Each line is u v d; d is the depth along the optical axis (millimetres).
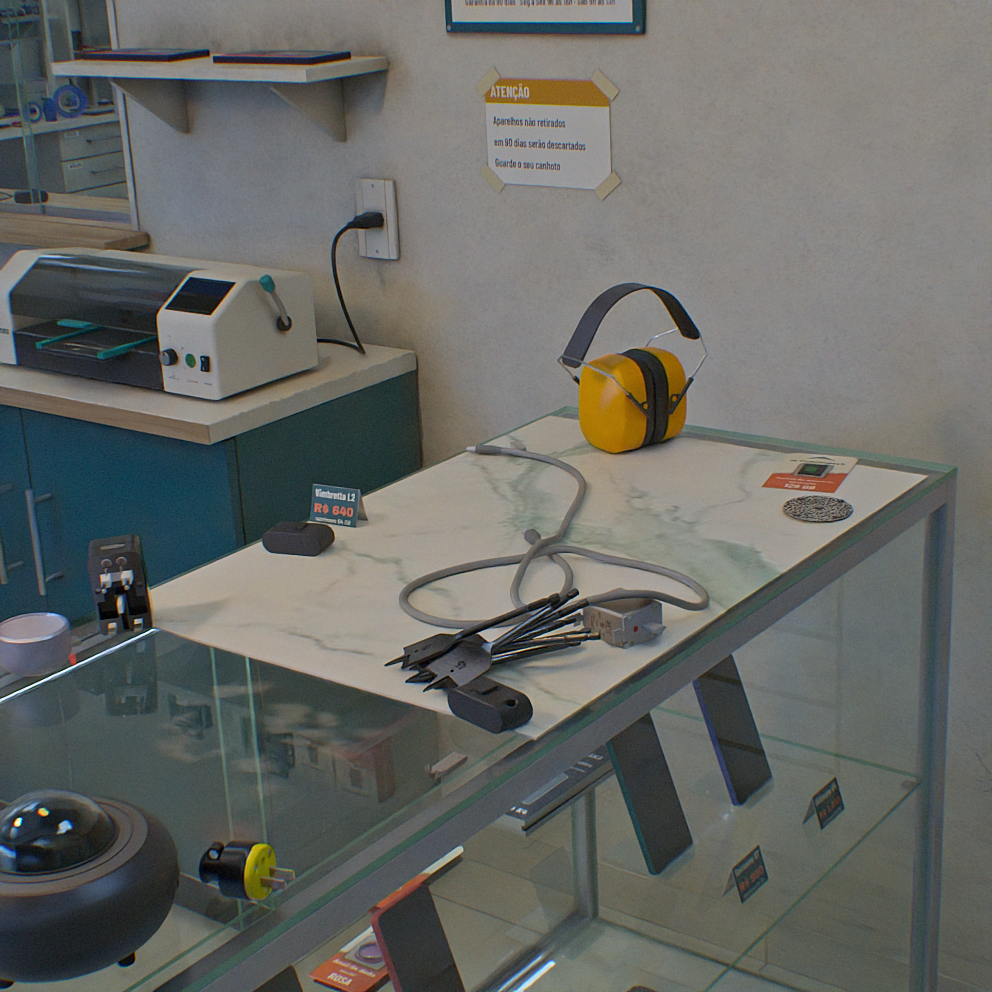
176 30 2853
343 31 2646
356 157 2702
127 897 1021
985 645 2299
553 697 1373
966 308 2181
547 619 1418
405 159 2646
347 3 2626
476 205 2591
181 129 2885
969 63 2091
